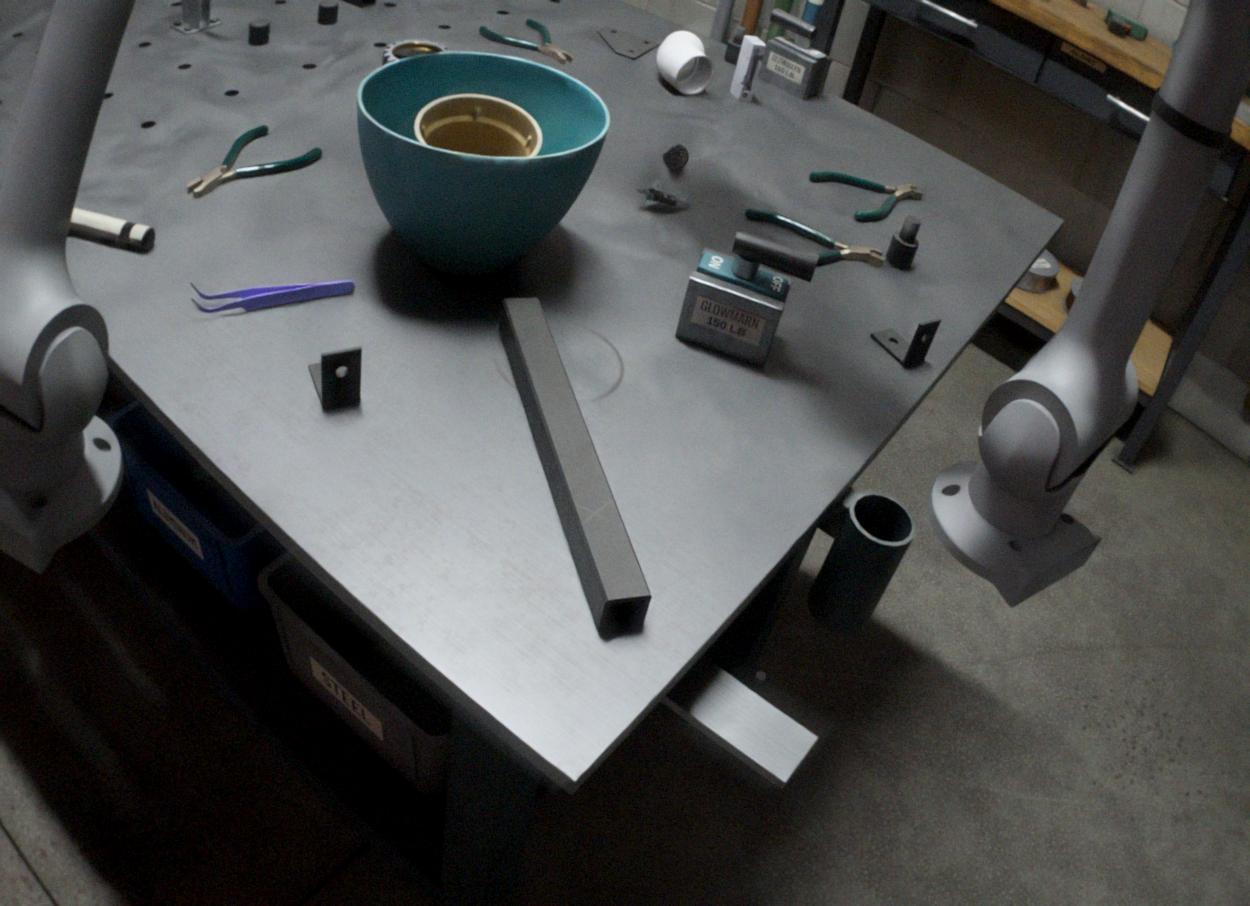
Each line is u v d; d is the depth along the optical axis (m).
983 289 0.879
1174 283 2.354
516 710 0.471
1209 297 1.938
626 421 0.639
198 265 0.667
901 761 1.530
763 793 1.443
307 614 1.178
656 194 0.836
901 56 2.540
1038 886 1.391
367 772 1.103
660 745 1.471
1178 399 2.490
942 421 2.215
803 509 0.615
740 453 0.640
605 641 0.513
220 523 1.306
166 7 1.032
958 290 0.865
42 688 1.263
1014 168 2.500
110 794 1.184
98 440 0.508
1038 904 1.366
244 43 0.970
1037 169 2.461
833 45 2.644
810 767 1.492
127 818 1.167
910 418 2.195
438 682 0.483
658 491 0.600
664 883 1.305
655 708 1.518
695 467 0.622
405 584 0.511
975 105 2.482
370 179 0.658
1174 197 0.454
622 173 0.884
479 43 1.059
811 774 1.483
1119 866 1.435
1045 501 0.580
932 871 1.388
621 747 1.455
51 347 0.401
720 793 1.430
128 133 0.791
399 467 0.569
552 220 0.683
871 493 0.659
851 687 1.622
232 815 1.223
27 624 1.331
